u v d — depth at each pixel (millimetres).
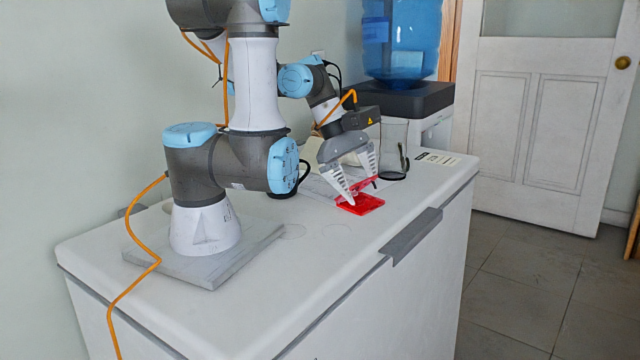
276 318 586
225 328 572
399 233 818
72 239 815
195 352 554
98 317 763
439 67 2612
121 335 716
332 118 851
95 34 868
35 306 886
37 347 907
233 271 684
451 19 2451
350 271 700
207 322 584
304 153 1114
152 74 985
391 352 942
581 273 2058
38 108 814
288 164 650
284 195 941
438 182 1007
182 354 586
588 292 1924
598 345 1630
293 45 1344
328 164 835
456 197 1081
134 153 991
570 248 2265
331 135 858
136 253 726
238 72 612
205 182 677
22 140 804
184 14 610
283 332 580
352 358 785
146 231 834
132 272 703
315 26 1410
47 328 915
